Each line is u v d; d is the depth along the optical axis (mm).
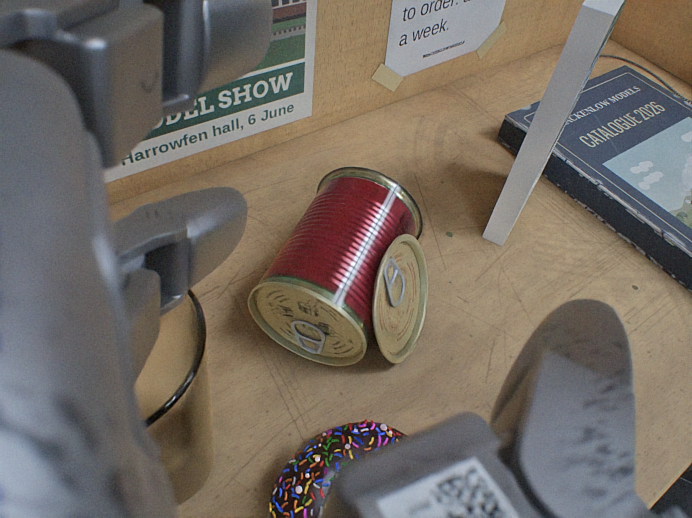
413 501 53
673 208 462
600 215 487
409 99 590
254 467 321
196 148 460
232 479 316
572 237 473
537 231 474
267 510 306
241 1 108
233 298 399
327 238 333
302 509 267
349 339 337
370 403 355
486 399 364
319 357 370
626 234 472
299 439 335
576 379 74
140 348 112
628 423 69
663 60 684
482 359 384
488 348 391
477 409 359
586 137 519
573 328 87
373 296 328
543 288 432
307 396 354
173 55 102
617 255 464
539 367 74
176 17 98
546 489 58
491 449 65
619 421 69
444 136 552
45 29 63
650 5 669
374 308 322
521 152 386
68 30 66
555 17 656
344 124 550
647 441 354
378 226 349
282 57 447
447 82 615
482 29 584
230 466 320
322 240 333
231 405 345
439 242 455
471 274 435
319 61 476
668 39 668
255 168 494
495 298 421
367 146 530
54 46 65
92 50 66
